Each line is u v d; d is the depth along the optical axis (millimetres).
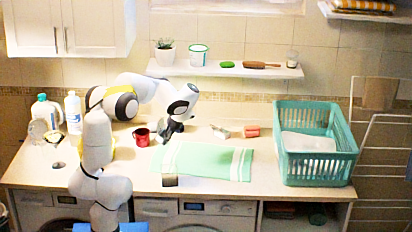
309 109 2735
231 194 2251
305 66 2607
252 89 2686
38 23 2222
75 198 2359
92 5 2175
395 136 2803
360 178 2960
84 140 1739
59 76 2681
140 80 1850
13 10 2191
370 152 2864
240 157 2508
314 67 2607
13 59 2635
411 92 2657
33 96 2748
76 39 2259
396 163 2898
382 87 2556
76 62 2636
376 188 2996
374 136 2808
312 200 2254
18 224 2472
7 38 2253
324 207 2514
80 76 2678
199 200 2337
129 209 2431
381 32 2491
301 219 2521
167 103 2090
